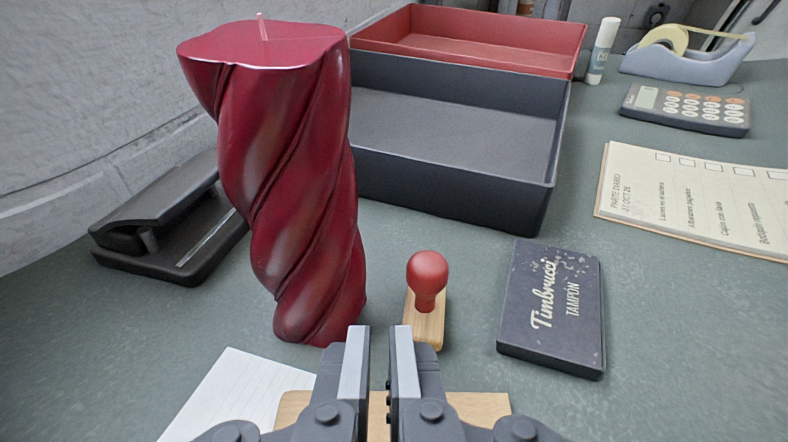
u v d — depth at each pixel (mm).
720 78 645
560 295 309
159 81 424
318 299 254
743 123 525
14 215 349
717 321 315
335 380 104
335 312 279
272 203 206
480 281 341
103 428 251
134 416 255
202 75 169
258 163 188
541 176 454
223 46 176
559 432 250
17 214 351
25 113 340
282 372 276
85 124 372
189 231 359
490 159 480
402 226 393
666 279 346
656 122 560
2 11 327
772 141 521
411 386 96
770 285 344
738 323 314
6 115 333
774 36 1580
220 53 169
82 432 251
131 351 288
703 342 300
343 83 191
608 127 553
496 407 256
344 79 192
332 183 208
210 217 374
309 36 190
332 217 230
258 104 166
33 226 360
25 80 337
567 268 330
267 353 288
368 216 403
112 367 279
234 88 166
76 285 333
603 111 590
